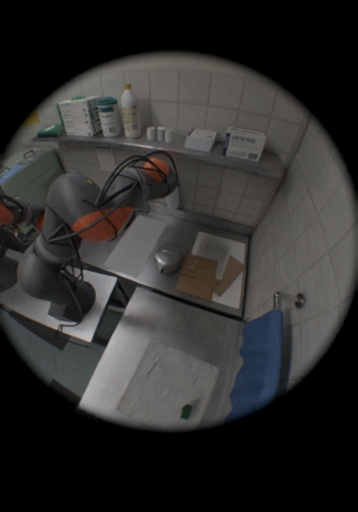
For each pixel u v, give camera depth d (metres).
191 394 0.663
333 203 0.409
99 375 0.699
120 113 0.900
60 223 0.460
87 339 0.800
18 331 1.525
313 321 0.371
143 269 1.062
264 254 0.883
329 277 0.364
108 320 1.683
